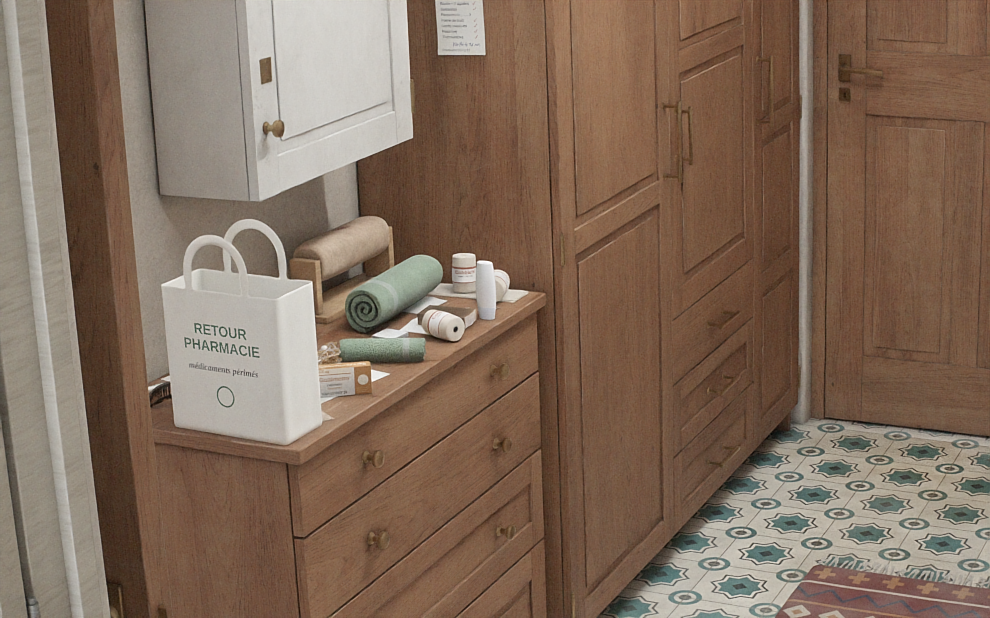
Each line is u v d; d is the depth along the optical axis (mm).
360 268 3912
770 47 4795
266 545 3016
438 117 3734
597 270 3879
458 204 3770
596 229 3847
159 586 1947
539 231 3707
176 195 3224
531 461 3759
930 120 5035
